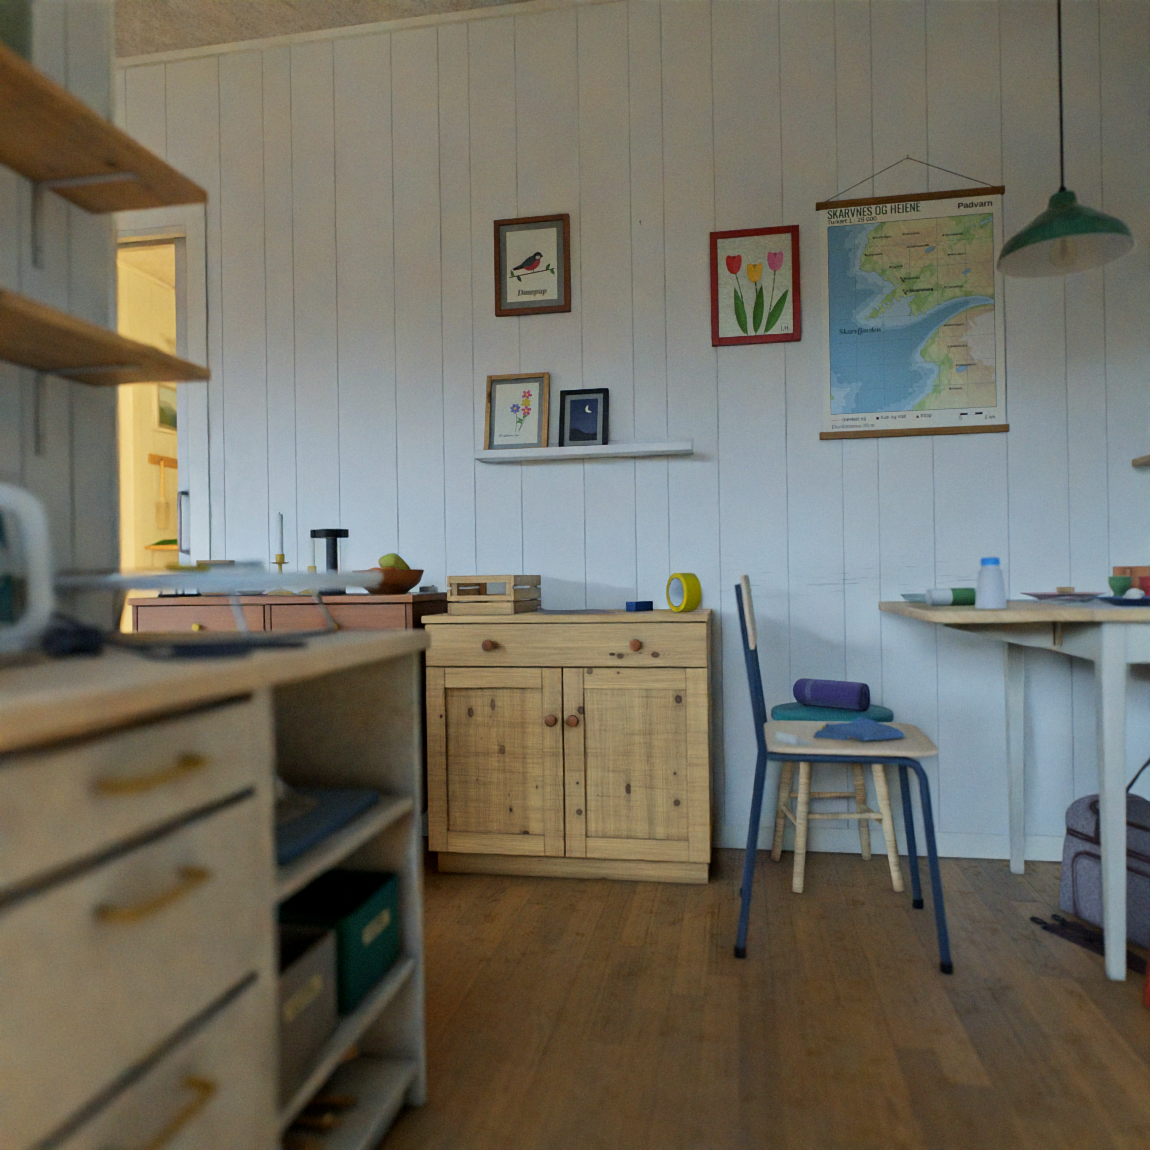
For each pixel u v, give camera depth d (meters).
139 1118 0.735
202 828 0.827
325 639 1.207
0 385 1.299
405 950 1.383
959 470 2.548
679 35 2.696
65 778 0.661
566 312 2.760
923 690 2.565
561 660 2.374
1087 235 1.928
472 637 2.420
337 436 2.899
